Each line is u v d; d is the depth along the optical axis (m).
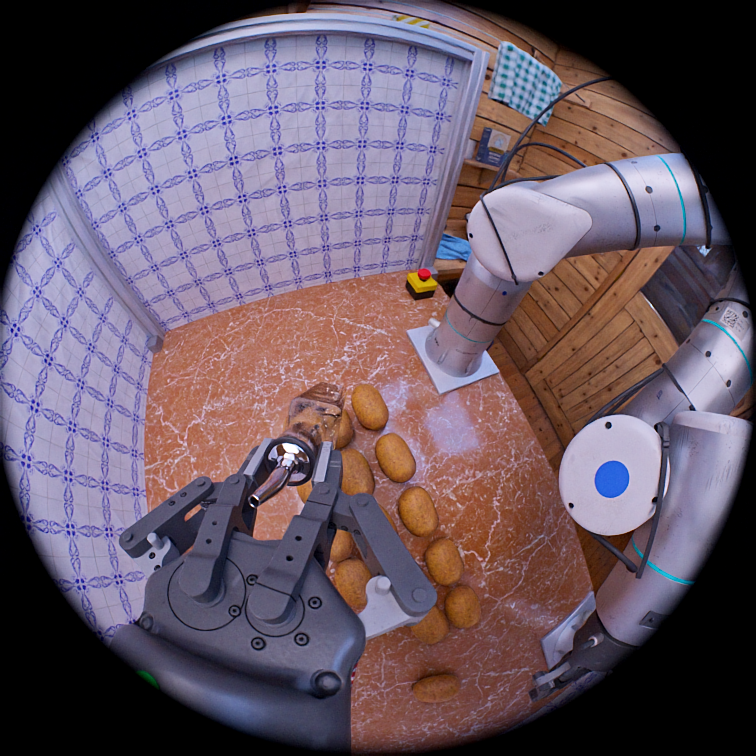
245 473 0.106
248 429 0.458
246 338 0.573
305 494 0.358
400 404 0.516
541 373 1.376
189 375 0.505
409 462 0.400
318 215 0.495
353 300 0.664
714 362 0.069
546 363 1.315
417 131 0.360
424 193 0.521
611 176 0.102
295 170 0.376
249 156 0.309
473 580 0.334
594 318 0.903
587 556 0.888
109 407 0.311
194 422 0.448
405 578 0.061
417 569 0.065
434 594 0.055
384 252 0.668
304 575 0.060
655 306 1.405
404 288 0.709
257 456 0.120
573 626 0.223
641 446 0.096
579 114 0.402
